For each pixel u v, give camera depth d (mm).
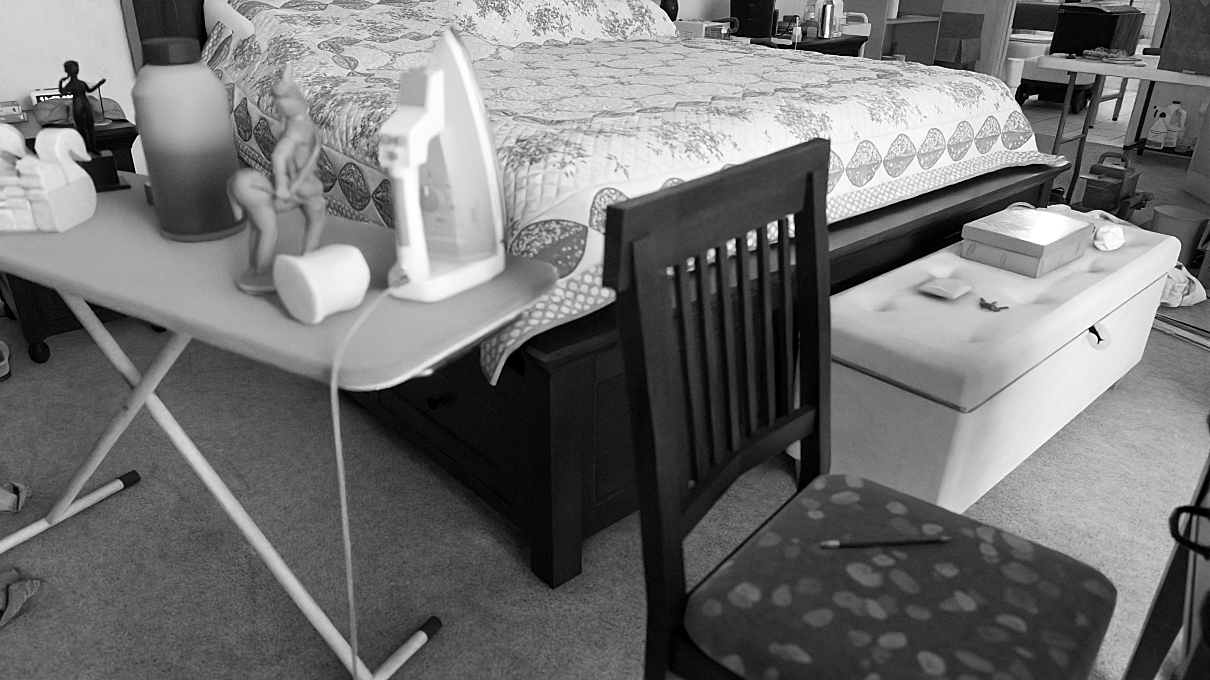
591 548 1747
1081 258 2084
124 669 1435
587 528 1659
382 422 2194
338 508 1858
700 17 4597
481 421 1705
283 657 1466
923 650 899
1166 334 2775
